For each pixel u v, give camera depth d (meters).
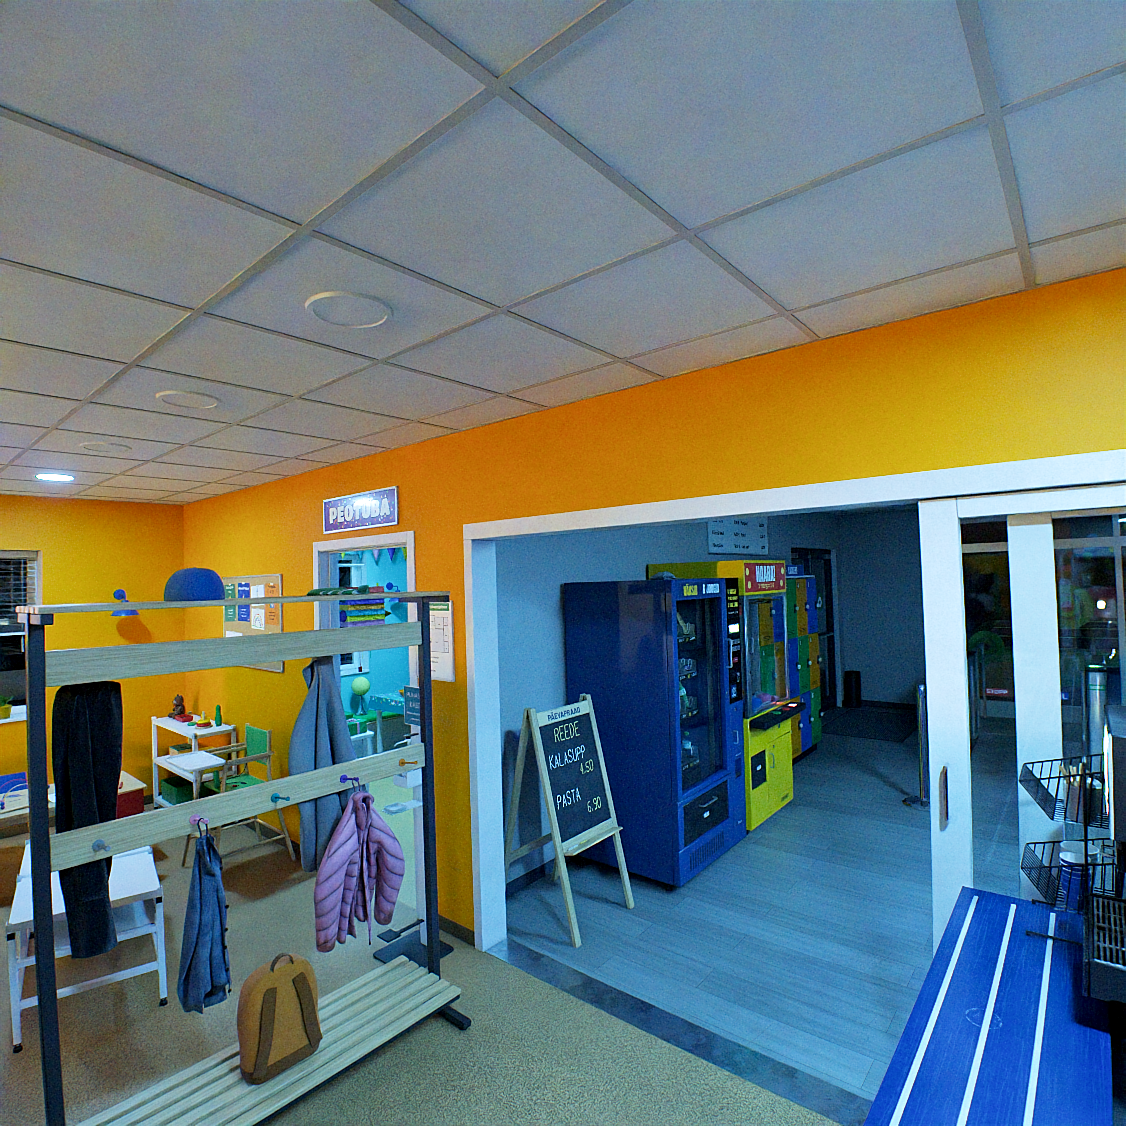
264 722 4.681
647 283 1.684
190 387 2.415
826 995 2.705
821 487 2.103
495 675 3.294
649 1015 2.626
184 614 5.722
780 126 1.086
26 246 1.366
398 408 2.825
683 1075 2.288
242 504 4.947
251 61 0.907
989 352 1.804
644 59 0.934
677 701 3.661
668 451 2.495
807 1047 2.399
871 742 6.768
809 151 1.154
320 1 0.814
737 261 1.573
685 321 1.946
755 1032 2.499
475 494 3.209
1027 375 1.744
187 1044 2.485
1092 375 1.649
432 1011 2.461
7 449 3.297
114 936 1.828
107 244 1.381
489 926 3.176
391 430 3.227
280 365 2.217
